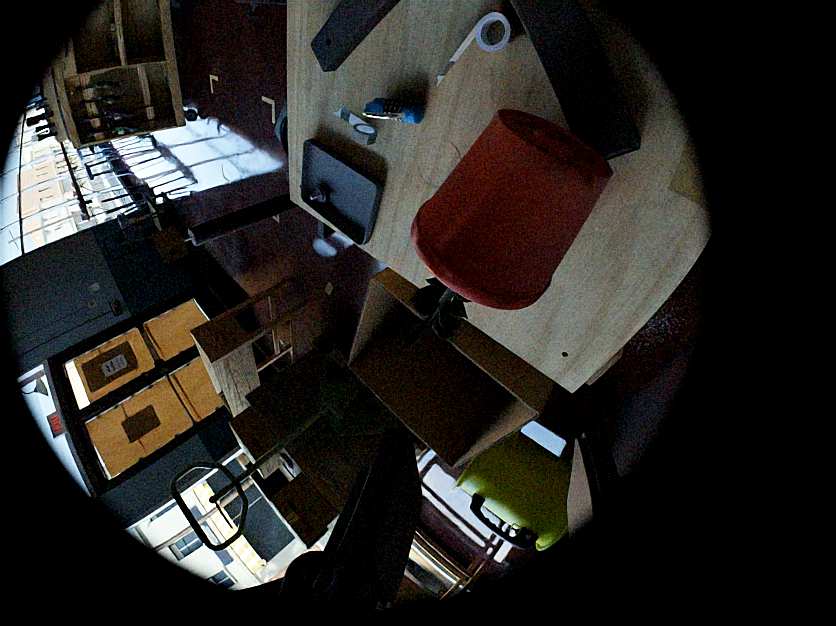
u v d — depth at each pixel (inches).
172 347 146.30
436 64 13.63
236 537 43.59
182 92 94.83
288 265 88.76
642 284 11.10
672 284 10.22
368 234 20.95
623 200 10.60
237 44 63.32
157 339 148.27
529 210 8.62
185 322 158.17
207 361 85.00
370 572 2.29
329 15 16.49
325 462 65.45
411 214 18.37
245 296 131.15
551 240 9.04
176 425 119.56
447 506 81.43
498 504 38.00
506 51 11.39
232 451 112.96
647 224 10.26
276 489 87.41
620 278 11.67
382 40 14.97
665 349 29.58
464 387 32.90
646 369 31.92
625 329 12.18
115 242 191.37
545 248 9.21
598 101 9.23
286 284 91.67
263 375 141.46
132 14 71.49
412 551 123.03
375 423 70.21
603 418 38.22
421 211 12.58
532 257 9.38
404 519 2.99
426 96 14.67
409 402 30.85
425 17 12.98
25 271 161.53
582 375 14.45
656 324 29.69
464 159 10.38
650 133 9.11
